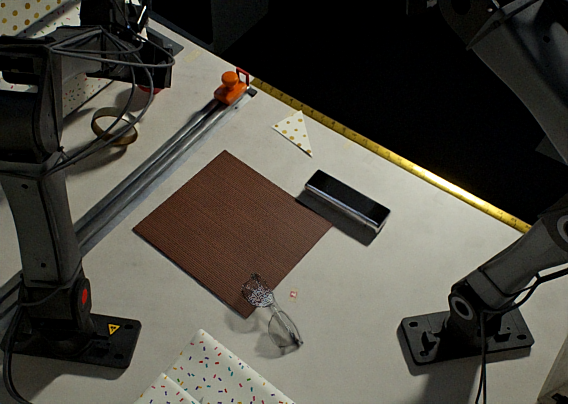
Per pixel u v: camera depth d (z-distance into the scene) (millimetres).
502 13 557
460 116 2423
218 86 1207
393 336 927
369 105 2440
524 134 2381
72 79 1088
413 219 1048
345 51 2609
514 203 2197
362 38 2657
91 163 1088
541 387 896
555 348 930
